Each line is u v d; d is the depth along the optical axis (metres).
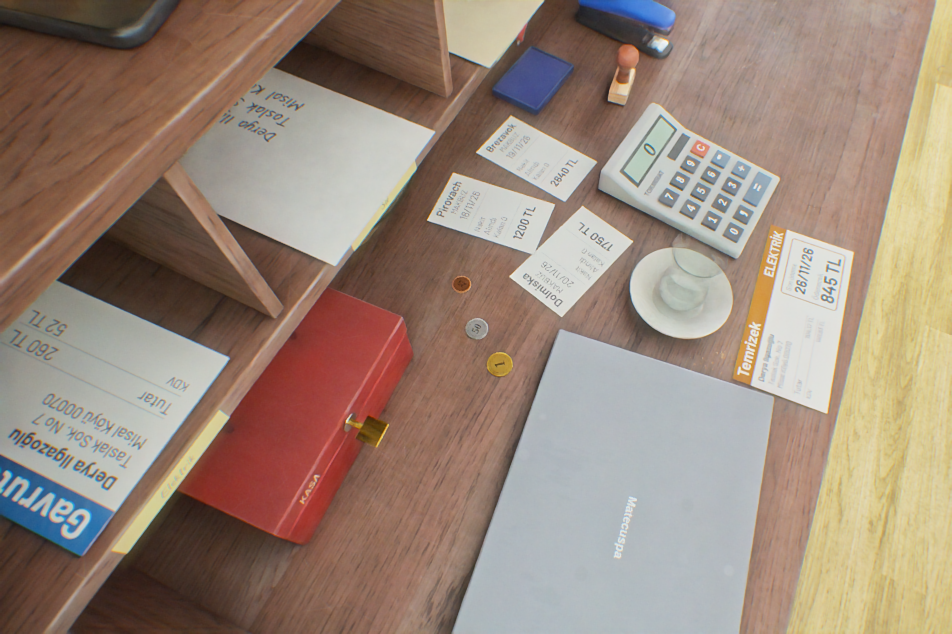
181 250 0.289
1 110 0.203
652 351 0.643
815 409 0.624
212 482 0.475
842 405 1.432
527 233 0.701
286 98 0.390
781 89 0.842
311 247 0.339
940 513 1.327
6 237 0.181
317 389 0.515
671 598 0.512
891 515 1.319
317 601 0.515
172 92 0.212
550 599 0.506
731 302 0.655
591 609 0.504
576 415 0.581
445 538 0.544
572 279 0.677
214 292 0.325
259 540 0.534
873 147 0.802
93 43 0.220
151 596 0.452
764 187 0.734
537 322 0.651
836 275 0.700
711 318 0.652
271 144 0.372
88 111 0.205
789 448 0.603
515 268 0.681
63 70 0.213
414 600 0.520
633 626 0.500
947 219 1.715
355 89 0.400
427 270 0.672
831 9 0.932
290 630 0.504
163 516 0.539
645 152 0.732
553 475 0.554
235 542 0.532
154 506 0.281
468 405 0.603
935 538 1.302
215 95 0.218
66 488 0.273
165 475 0.281
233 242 0.266
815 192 0.759
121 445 0.283
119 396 0.294
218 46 0.224
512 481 0.549
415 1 0.345
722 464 0.568
